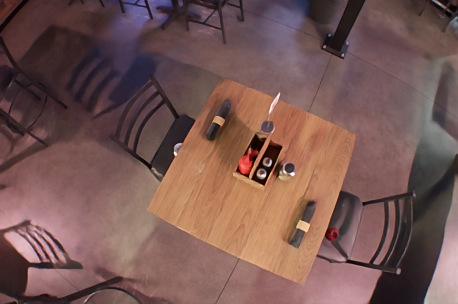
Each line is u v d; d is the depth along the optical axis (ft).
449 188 6.073
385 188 6.098
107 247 5.588
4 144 6.445
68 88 7.065
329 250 4.220
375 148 6.456
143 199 5.990
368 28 7.975
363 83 7.138
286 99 6.891
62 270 5.329
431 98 7.070
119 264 5.467
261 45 7.519
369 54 7.543
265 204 3.542
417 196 6.016
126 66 7.278
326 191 3.601
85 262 5.438
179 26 7.804
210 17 7.936
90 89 7.027
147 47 7.515
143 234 5.720
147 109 6.777
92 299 5.142
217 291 5.330
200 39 7.594
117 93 6.959
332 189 3.610
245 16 7.957
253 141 3.812
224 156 3.763
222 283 5.392
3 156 6.308
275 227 3.440
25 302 2.186
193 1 6.318
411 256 5.498
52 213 5.802
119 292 5.245
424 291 5.157
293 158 3.759
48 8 8.640
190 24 7.828
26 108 6.868
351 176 6.204
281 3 8.231
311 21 7.948
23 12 8.794
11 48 7.931
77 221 5.764
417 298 5.110
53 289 5.138
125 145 3.868
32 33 8.121
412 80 7.272
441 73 7.475
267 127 3.887
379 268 3.305
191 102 6.841
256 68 7.221
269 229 3.431
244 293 5.320
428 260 5.433
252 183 3.491
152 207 3.512
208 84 7.030
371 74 7.265
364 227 5.784
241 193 3.590
